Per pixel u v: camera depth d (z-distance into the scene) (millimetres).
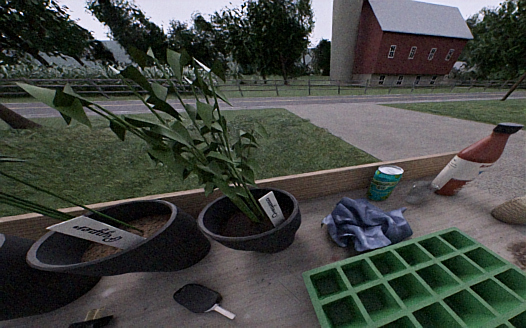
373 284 213
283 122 4794
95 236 157
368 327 176
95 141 3211
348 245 316
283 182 354
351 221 323
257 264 283
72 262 188
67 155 2639
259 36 25886
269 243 210
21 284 179
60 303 223
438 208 408
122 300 236
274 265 281
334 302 221
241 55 29461
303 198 429
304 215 385
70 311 225
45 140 3326
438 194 457
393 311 195
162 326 211
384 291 217
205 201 331
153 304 232
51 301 212
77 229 144
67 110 70
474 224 363
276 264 283
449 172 400
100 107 76
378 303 233
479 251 265
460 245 290
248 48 27047
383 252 254
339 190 450
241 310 226
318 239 327
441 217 381
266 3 23341
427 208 407
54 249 184
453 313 187
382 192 393
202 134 130
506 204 356
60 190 1850
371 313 216
